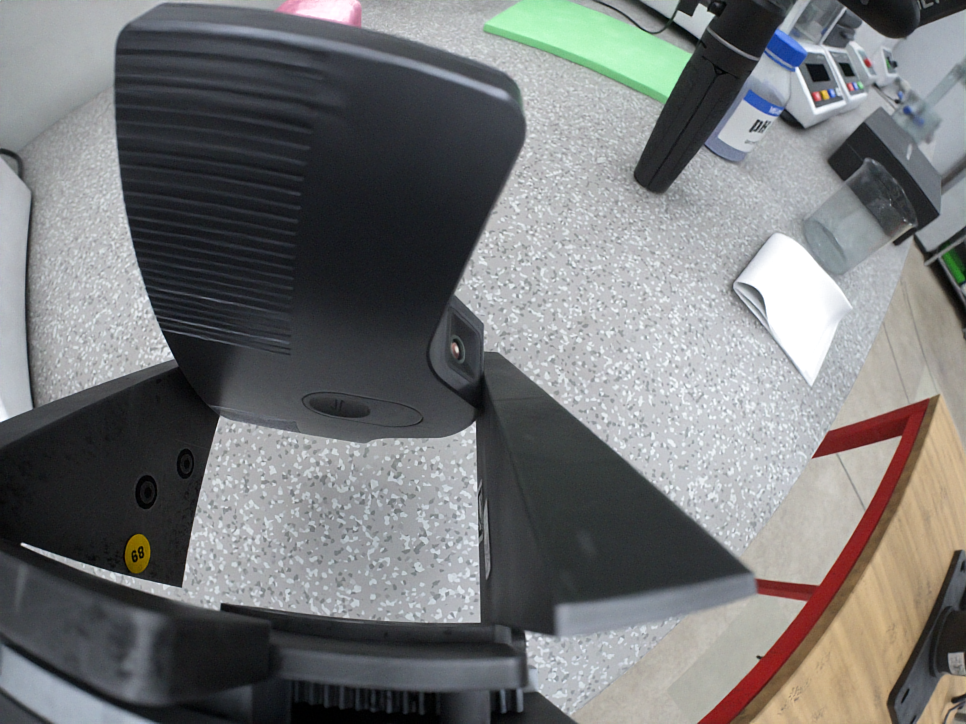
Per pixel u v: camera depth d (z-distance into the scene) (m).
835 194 0.339
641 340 0.233
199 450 0.099
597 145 0.293
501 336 0.224
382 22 0.343
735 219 0.286
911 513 0.205
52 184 0.235
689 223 0.275
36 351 0.185
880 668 0.158
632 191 0.278
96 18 0.216
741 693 0.180
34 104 0.232
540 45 0.341
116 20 0.235
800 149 0.360
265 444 0.190
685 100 0.201
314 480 0.187
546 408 0.071
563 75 0.329
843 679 0.157
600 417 0.214
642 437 0.212
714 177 0.302
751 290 0.252
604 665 0.167
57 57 0.215
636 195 0.277
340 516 0.183
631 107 0.323
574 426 0.063
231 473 0.182
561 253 0.248
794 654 0.176
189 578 0.160
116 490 0.063
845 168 0.344
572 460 0.051
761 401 0.229
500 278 0.237
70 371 0.186
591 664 0.167
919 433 0.248
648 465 0.207
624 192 0.276
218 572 0.164
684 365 0.231
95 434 0.059
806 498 1.144
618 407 0.217
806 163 0.350
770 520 1.106
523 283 0.237
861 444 0.361
